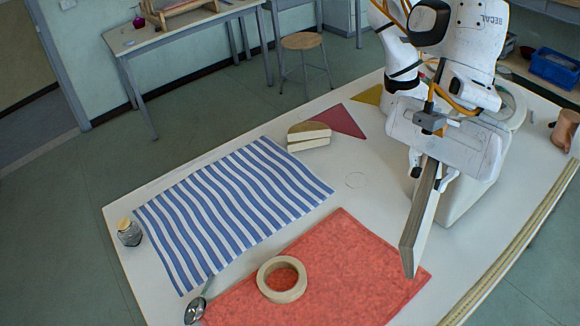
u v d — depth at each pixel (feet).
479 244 2.613
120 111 9.695
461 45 1.480
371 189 3.216
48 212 7.013
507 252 2.498
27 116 10.896
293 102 9.029
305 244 2.841
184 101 9.764
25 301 5.274
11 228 6.734
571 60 7.379
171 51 9.758
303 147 3.720
